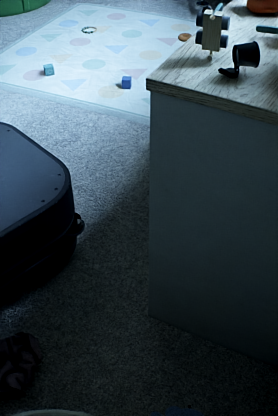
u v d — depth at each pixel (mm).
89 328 1083
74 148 1594
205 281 924
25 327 1081
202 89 660
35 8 2593
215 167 735
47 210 1023
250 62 661
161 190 824
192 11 2559
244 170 712
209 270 898
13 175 1101
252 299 892
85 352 1036
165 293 1015
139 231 1313
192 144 728
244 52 653
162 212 858
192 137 720
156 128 742
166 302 1035
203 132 704
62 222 1086
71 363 1014
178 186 799
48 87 1891
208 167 742
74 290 1164
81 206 1386
